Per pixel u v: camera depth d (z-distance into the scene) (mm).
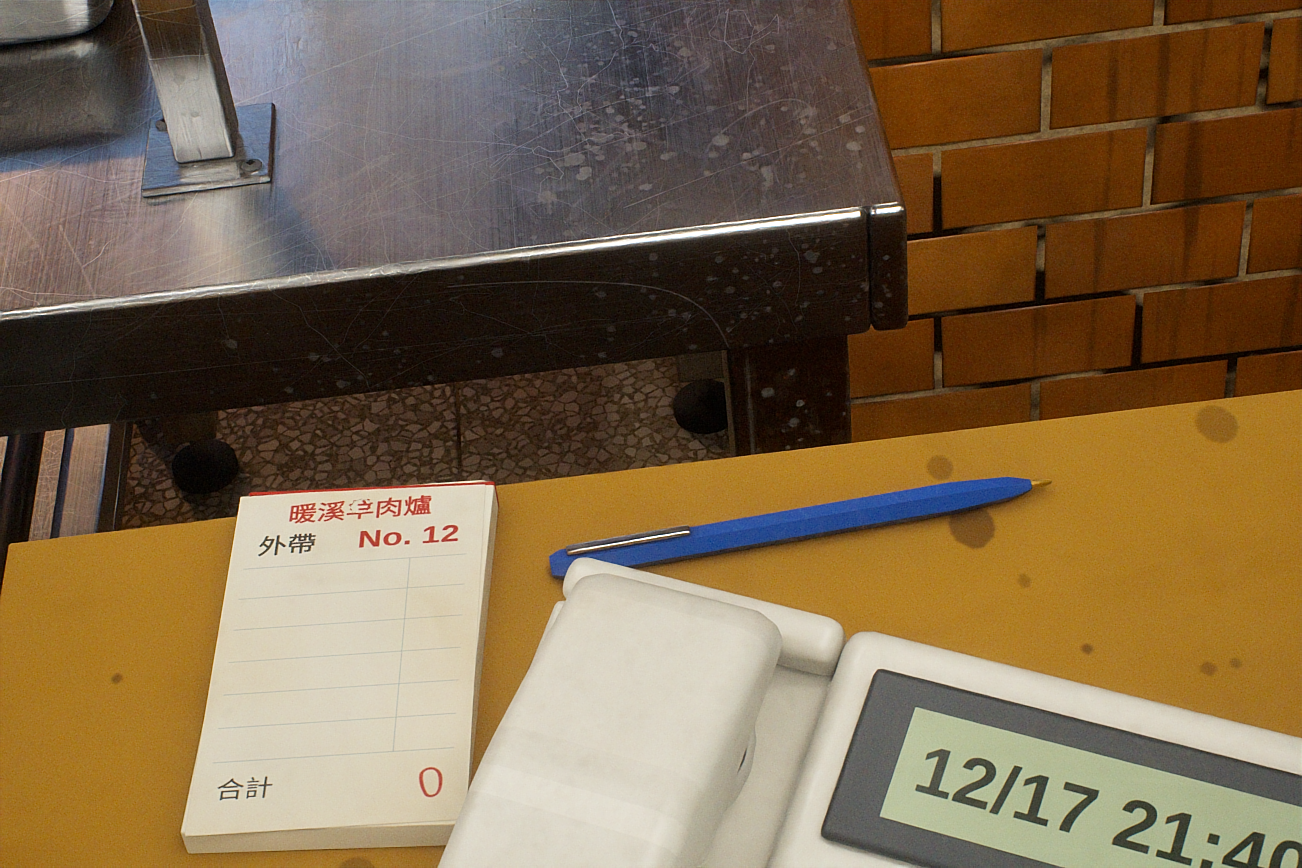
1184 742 467
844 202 726
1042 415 1324
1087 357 1296
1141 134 1196
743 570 647
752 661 478
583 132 766
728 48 793
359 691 616
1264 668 604
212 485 1864
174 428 1827
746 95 772
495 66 798
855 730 481
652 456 1852
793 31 797
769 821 494
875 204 724
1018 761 469
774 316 747
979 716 476
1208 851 452
